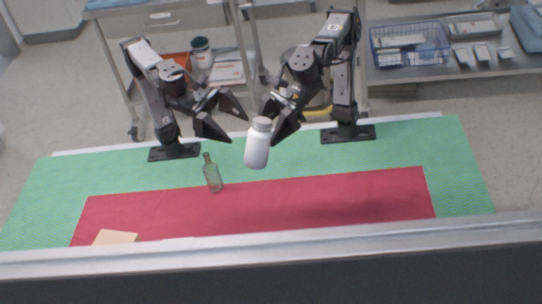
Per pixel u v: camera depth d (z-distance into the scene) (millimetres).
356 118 1639
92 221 1608
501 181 2409
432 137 1656
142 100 2883
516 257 517
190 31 4015
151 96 1591
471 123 2739
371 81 2651
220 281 556
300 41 3642
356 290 563
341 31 1367
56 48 4176
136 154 1824
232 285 561
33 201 1723
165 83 1210
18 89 3773
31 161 3088
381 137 1693
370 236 546
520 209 2271
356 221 1449
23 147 3210
